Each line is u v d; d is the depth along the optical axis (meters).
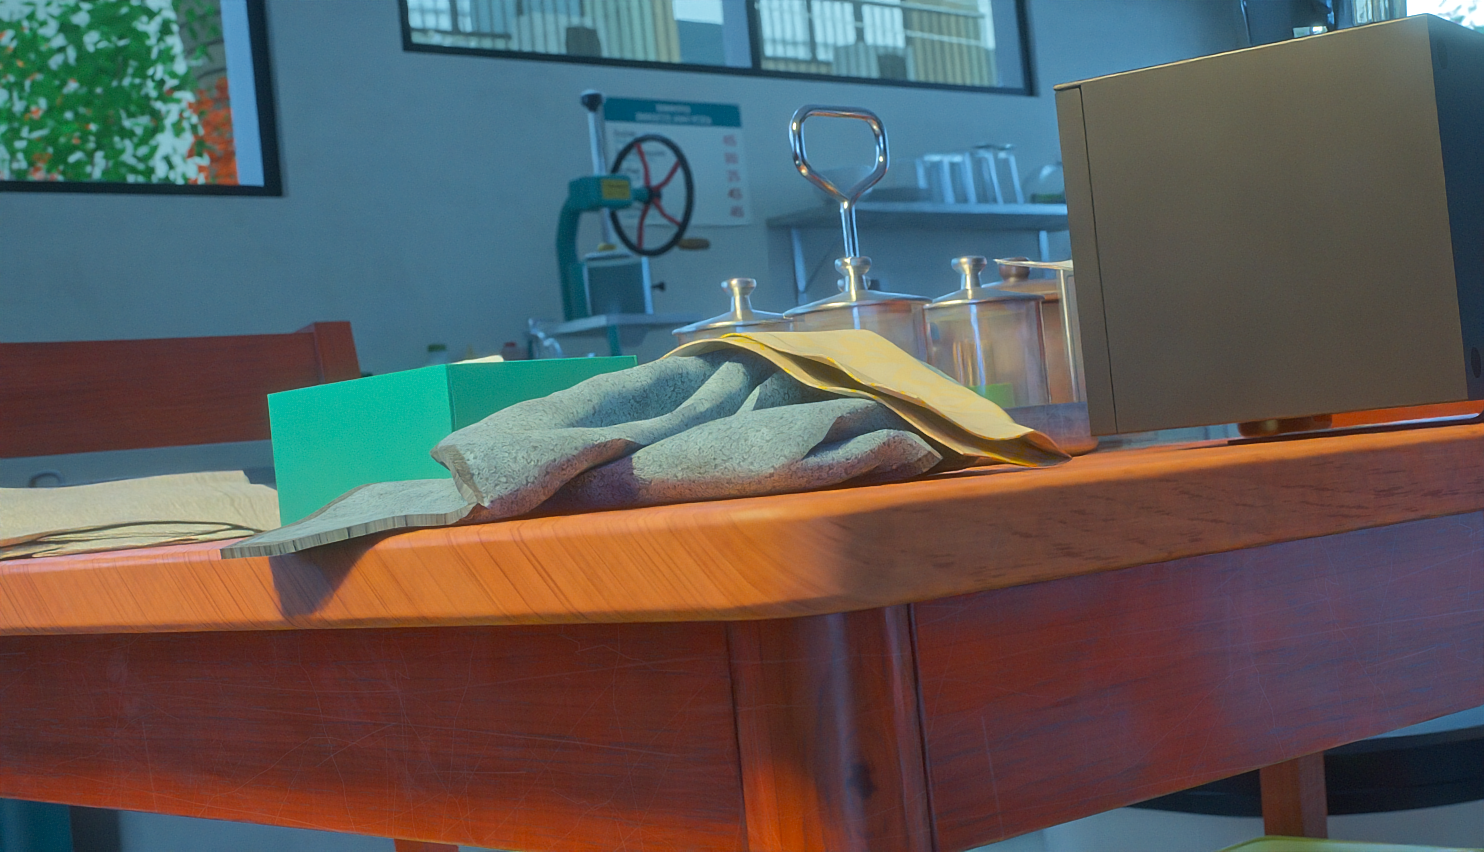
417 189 4.525
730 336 0.725
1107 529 0.567
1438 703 0.752
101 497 0.937
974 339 1.217
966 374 1.168
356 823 0.717
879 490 0.546
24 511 0.911
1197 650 0.662
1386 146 0.787
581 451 0.630
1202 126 0.825
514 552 0.572
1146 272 0.840
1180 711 0.654
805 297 5.252
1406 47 0.781
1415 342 0.784
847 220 1.023
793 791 0.550
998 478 0.559
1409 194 0.783
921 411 0.667
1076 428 1.006
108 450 1.514
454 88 4.610
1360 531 0.728
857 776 0.547
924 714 0.580
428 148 4.552
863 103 5.453
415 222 4.515
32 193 3.978
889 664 0.553
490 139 4.662
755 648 0.554
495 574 0.579
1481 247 0.806
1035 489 0.550
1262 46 0.811
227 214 4.221
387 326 4.447
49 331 3.956
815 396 0.746
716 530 0.515
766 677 0.552
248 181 4.342
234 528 0.907
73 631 0.764
